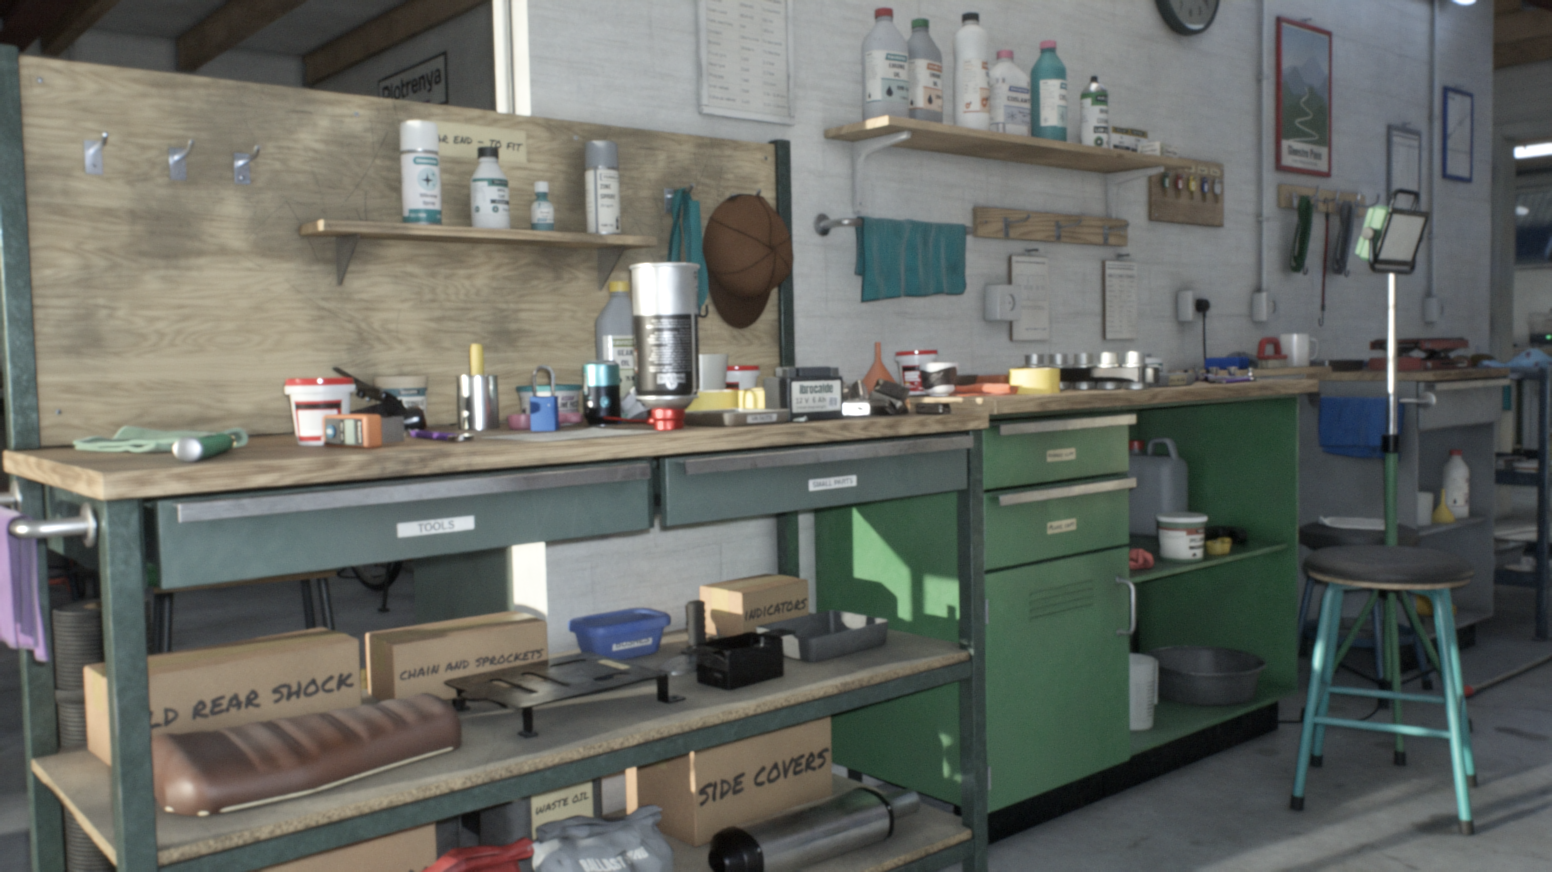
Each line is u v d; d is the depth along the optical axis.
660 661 2.219
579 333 2.288
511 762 1.677
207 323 1.878
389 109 2.047
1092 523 2.567
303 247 1.965
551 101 2.274
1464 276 4.806
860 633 2.250
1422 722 3.245
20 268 1.712
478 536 1.610
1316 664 2.649
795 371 2.036
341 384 1.687
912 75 2.709
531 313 2.224
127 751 1.359
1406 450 3.645
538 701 1.800
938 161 2.926
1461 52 4.725
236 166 1.896
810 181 2.677
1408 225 3.037
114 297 1.797
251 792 1.521
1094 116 3.103
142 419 1.826
